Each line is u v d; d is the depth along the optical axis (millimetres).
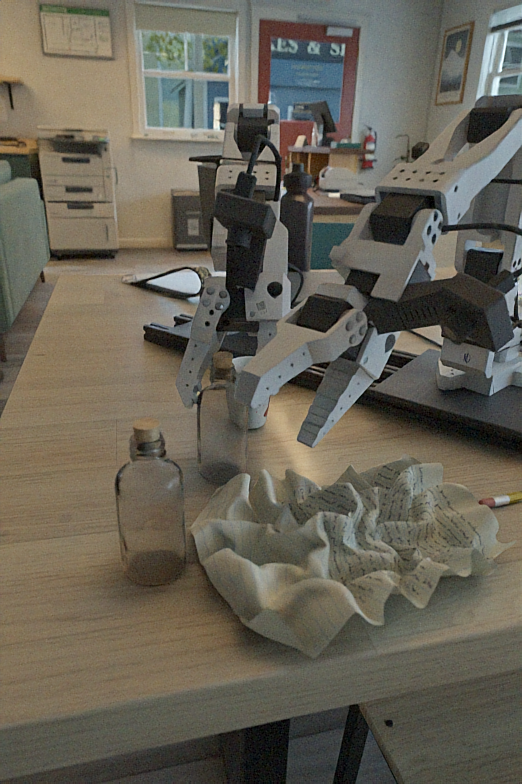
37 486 422
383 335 362
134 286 1011
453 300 313
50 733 258
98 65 4883
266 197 464
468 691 599
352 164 3198
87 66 4866
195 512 399
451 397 534
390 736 551
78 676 274
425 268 351
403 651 297
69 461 456
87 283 1021
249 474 447
